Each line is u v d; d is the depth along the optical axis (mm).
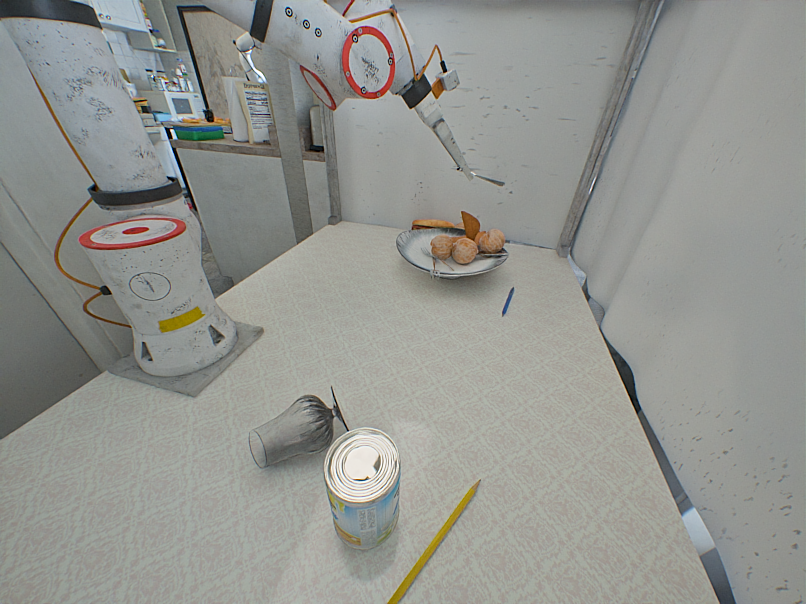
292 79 1288
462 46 805
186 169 1658
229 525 323
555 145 874
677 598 290
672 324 449
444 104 886
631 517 346
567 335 624
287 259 862
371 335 597
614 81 747
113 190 452
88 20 374
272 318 629
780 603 251
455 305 701
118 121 420
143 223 436
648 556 316
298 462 382
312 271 809
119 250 370
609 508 353
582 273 2528
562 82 794
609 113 765
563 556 313
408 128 935
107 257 372
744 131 384
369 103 928
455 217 1046
